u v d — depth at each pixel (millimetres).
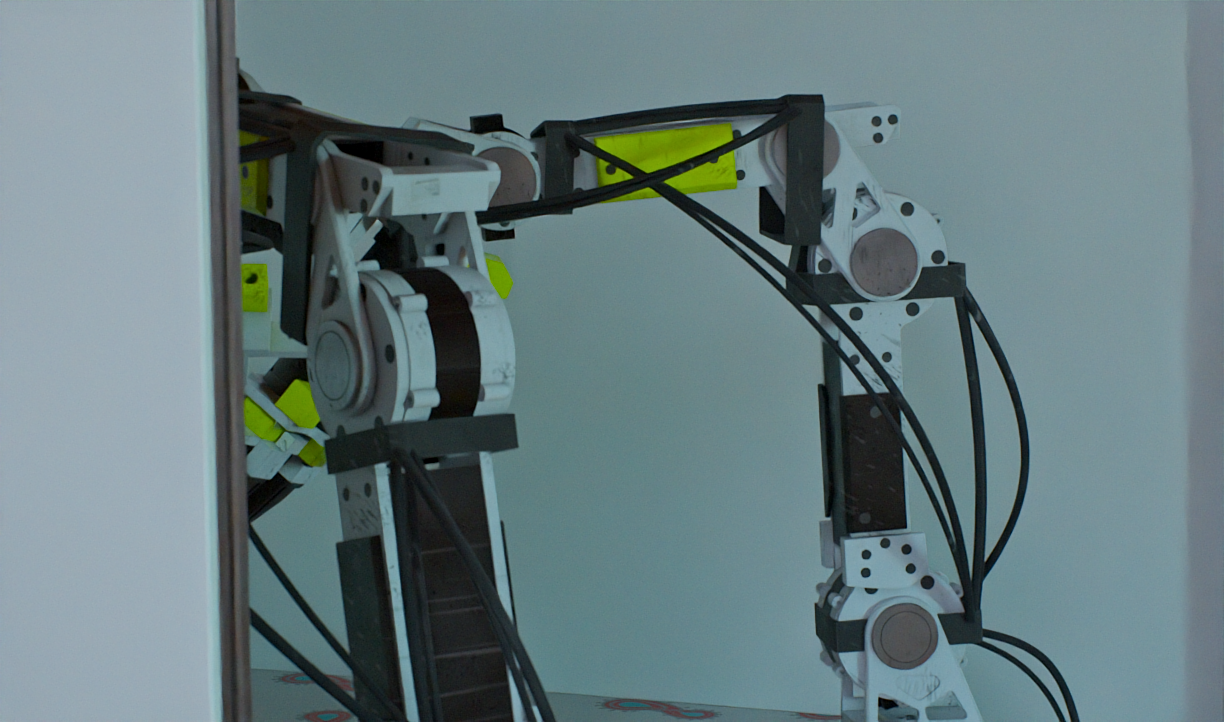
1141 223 2475
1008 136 2510
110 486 1075
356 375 1506
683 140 1983
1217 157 2447
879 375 1912
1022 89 2502
